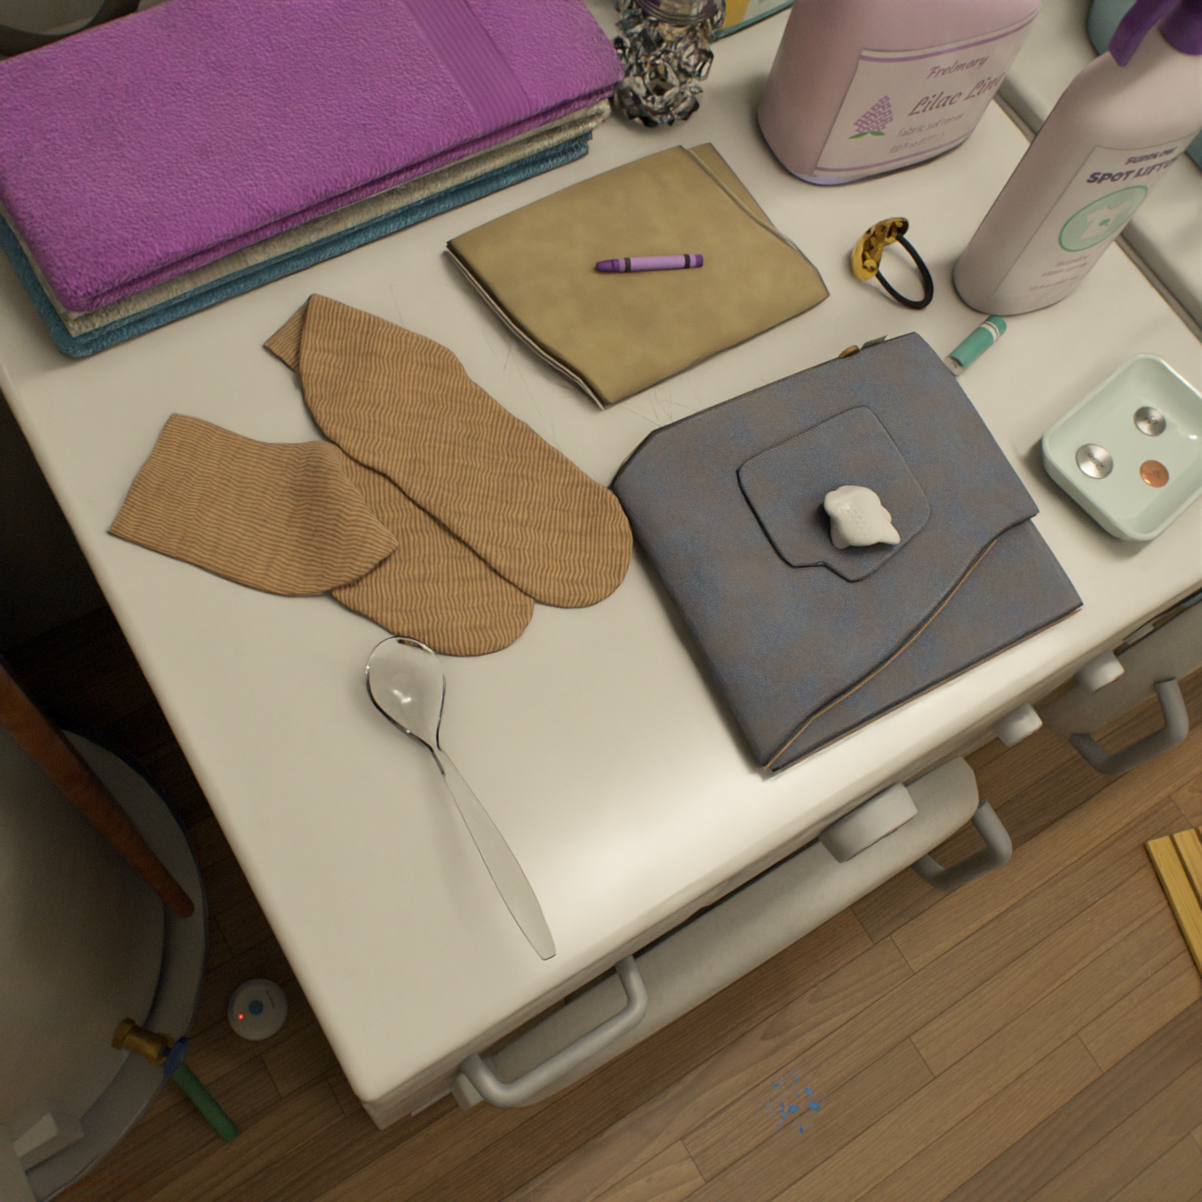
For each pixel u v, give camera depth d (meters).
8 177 0.648
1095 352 0.810
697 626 0.673
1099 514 0.742
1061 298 0.816
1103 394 0.780
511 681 0.664
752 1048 1.565
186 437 0.687
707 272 0.769
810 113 0.782
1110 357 0.811
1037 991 1.645
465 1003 0.597
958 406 0.748
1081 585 0.739
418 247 0.766
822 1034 1.584
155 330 0.717
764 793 0.660
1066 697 1.280
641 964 0.884
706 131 0.837
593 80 0.743
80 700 1.616
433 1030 0.590
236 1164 1.432
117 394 0.698
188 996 1.492
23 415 0.686
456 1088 1.015
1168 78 0.644
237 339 0.722
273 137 0.683
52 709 1.545
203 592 0.659
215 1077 1.465
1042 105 0.894
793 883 0.883
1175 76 0.644
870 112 0.773
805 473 0.711
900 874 1.681
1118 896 1.714
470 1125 1.484
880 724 0.685
